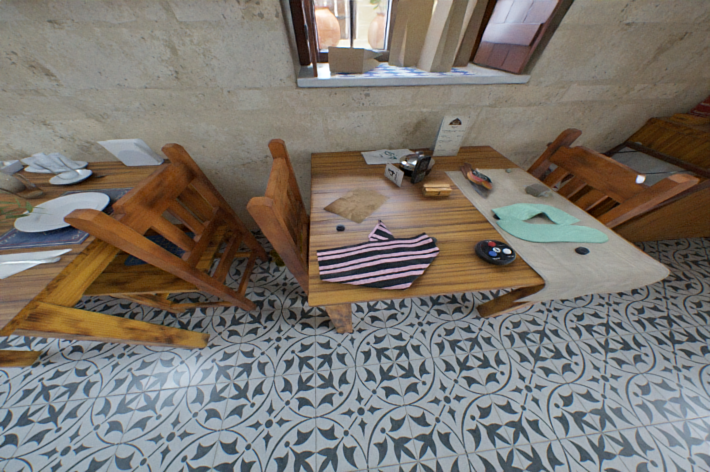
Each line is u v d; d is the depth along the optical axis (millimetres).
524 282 468
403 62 871
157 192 571
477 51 1008
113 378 888
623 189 611
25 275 479
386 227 595
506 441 756
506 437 763
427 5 775
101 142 760
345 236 569
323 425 785
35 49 592
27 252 527
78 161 851
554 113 919
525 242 554
